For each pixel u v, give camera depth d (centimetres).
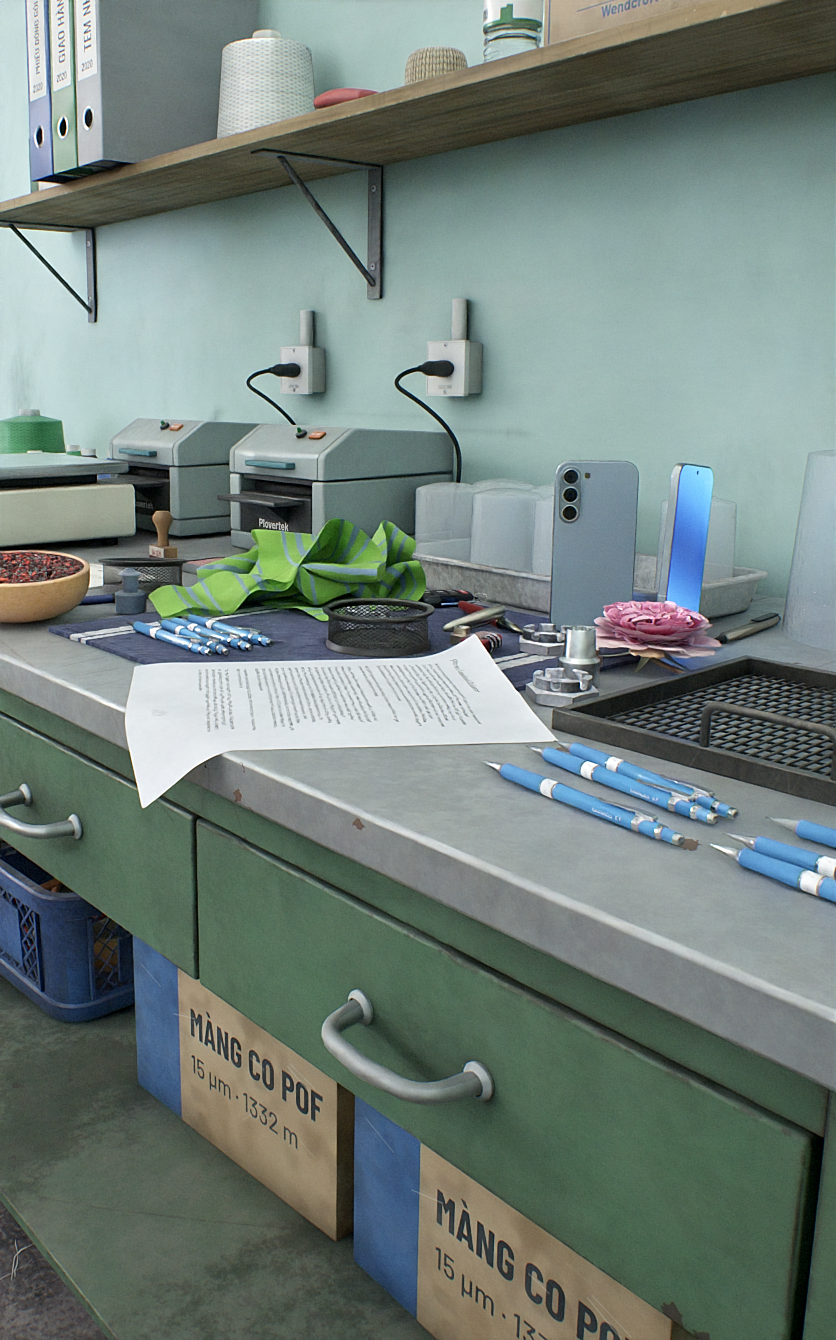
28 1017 158.4
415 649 97.4
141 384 226.0
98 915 155.3
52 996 157.4
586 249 140.9
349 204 173.3
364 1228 111.7
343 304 176.9
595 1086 55.8
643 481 138.3
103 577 126.3
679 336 132.3
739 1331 50.7
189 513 169.8
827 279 118.1
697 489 101.6
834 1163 46.0
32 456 176.0
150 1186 124.7
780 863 53.7
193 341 210.1
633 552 103.0
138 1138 132.8
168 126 176.5
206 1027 129.7
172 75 175.7
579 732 76.1
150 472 178.0
